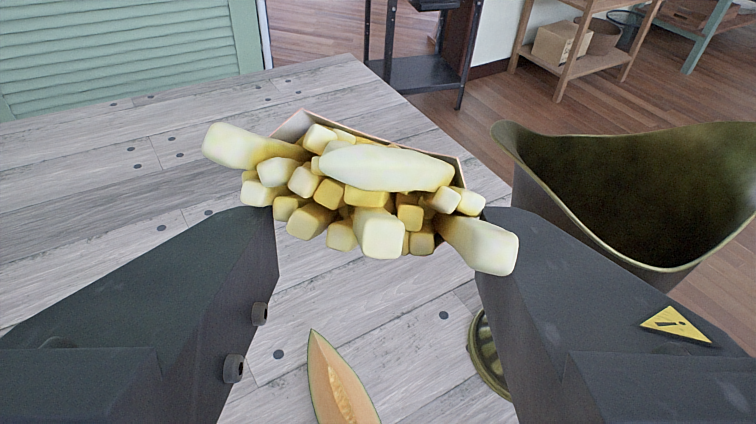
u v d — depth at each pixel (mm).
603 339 82
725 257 1838
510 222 127
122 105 858
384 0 3690
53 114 823
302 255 621
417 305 574
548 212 324
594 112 2604
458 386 501
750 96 2854
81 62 1097
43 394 62
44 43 1039
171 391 76
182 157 758
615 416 58
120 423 62
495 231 99
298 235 126
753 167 346
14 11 976
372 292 584
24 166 718
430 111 2507
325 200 128
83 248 608
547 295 94
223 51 1253
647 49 3290
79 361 68
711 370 66
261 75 974
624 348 79
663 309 90
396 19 3420
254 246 121
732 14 3053
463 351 532
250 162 125
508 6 2592
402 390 494
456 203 128
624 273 102
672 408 59
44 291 557
